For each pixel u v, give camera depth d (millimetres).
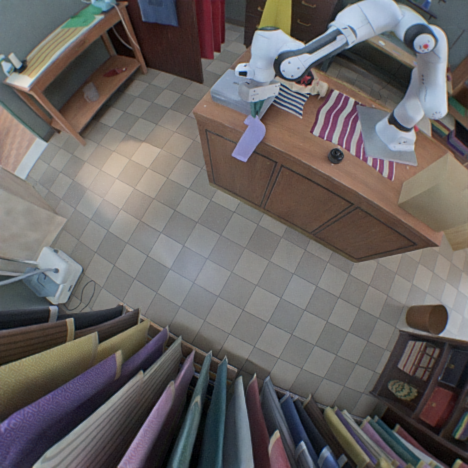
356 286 1740
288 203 1428
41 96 1223
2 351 334
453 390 1032
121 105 2017
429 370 1299
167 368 932
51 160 1895
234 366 1609
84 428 292
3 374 259
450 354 1091
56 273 1444
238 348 1637
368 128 996
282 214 1643
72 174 1868
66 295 1577
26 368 322
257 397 929
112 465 385
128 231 1781
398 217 931
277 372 1605
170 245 1769
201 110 1004
